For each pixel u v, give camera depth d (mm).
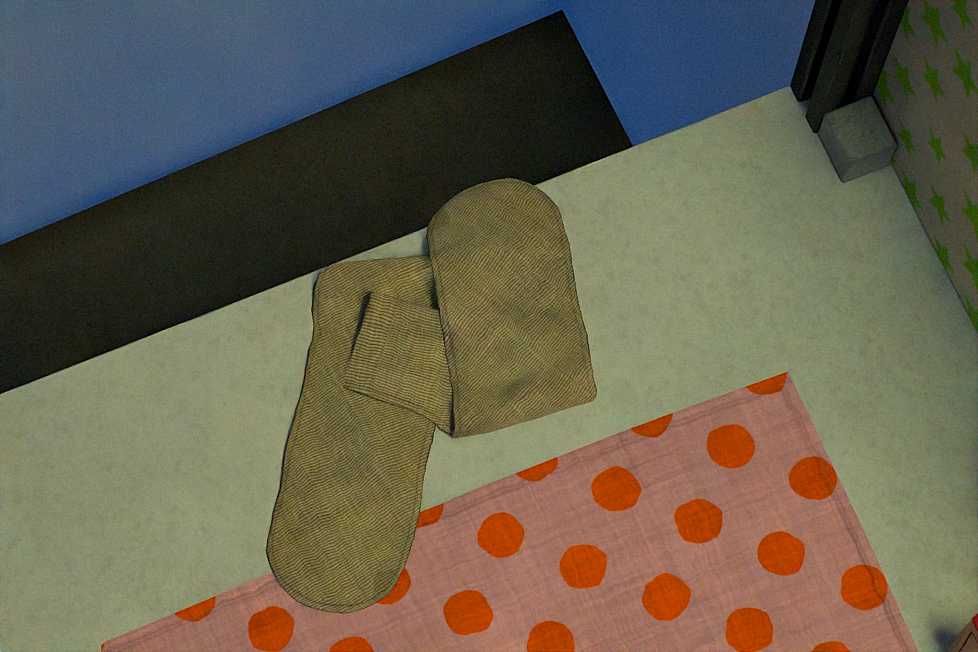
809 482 1581
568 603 1555
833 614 1554
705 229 1638
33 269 2505
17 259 2509
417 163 2543
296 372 1606
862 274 1628
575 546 1567
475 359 1596
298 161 2543
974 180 1509
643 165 1652
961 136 1502
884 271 1628
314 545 1560
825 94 1598
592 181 1648
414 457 1583
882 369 1607
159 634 1549
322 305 1614
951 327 1616
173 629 1550
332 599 1550
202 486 1581
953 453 1589
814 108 1634
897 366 1607
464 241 1618
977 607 1556
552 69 2577
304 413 1593
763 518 1574
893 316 1618
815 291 1624
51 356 2476
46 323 2487
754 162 1653
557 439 1591
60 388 1602
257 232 2518
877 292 1624
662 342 1612
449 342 1595
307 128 2555
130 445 1590
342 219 2523
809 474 1583
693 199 1644
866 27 1510
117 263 2508
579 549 1567
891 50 1565
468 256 1611
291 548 1562
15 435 1592
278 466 1585
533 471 1583
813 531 1571
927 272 1628
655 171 1651
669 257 1631
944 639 1550
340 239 2516
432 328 1597
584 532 1571
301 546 1561
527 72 2575
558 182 1648
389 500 1567
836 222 1639
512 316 1601
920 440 1591
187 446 1590
